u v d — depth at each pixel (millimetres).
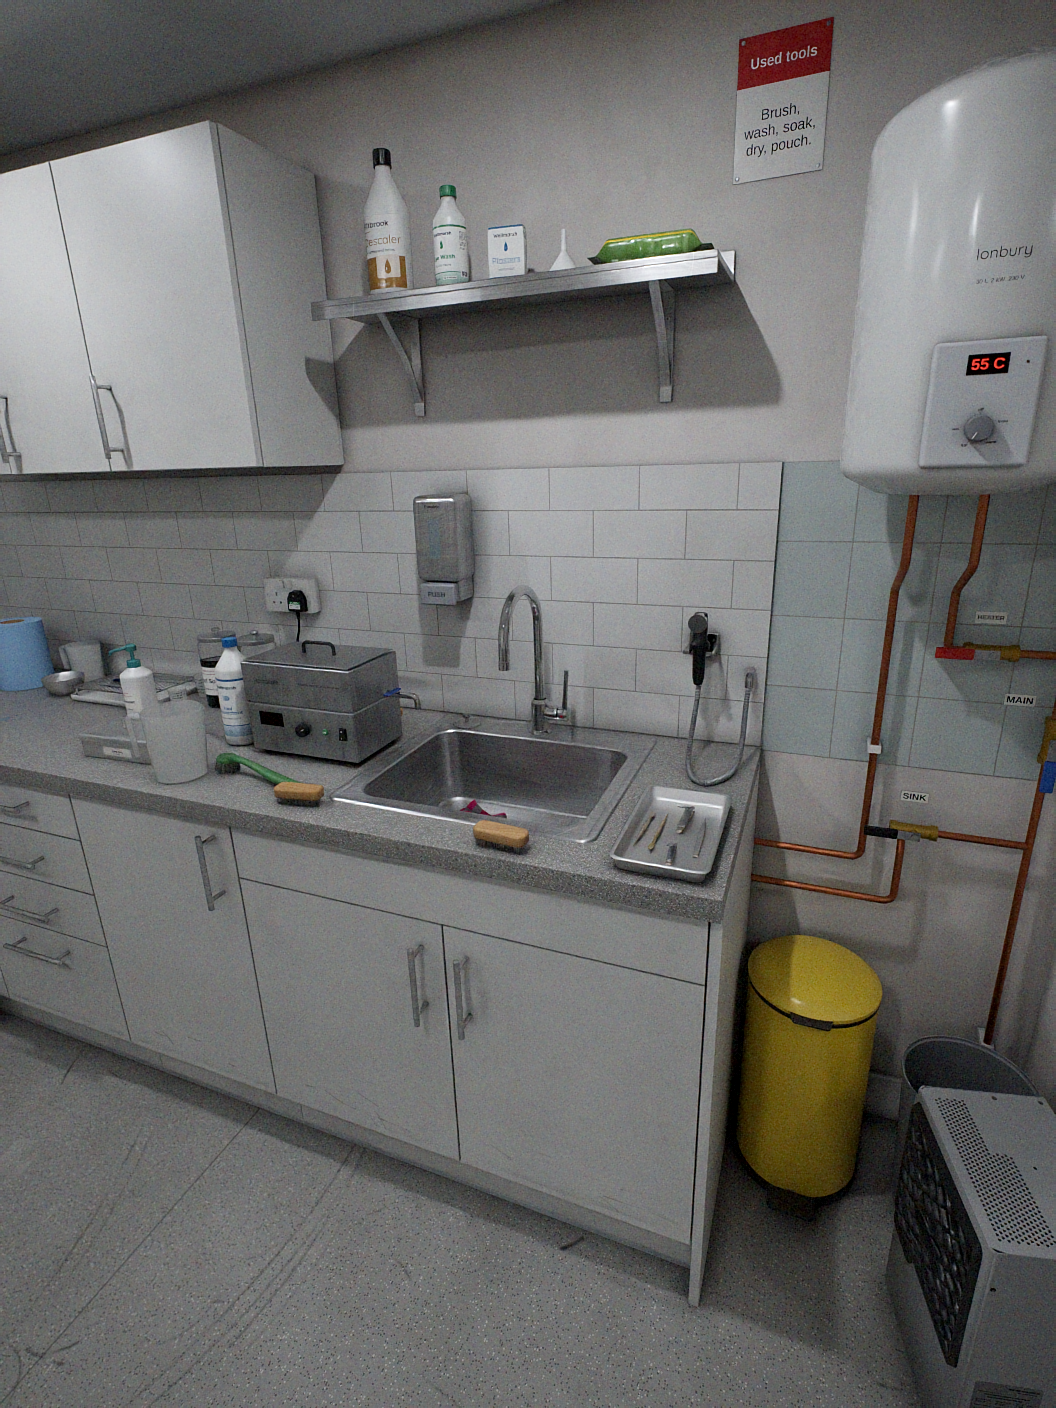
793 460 1386
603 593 1599
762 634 1498
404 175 1497
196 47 1406
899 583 1292
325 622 1909
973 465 994
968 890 1505
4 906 1770
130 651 1793
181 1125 1760
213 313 1419
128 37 1368
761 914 1699
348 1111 1569
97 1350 1313
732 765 1482
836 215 1247
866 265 1069
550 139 1376
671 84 1279
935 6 1122
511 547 1648
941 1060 1532
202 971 1615
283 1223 1524
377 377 1654
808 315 1306
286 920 1457
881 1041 1682
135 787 1461
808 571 1435
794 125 1230
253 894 1471
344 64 1475
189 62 1457
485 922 1262
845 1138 1483
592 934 1183
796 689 1512
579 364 1480
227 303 1401
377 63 1451
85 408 1614
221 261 1378
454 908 1279
